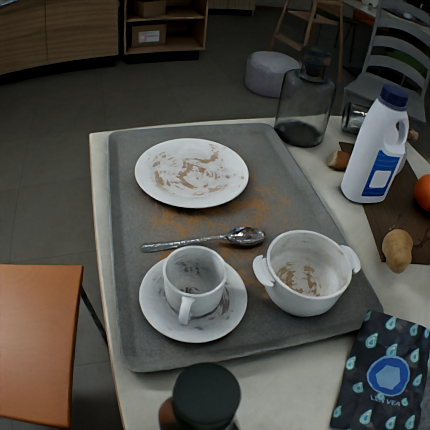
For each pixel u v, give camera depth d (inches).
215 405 8.35
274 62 99.92
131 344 17.54
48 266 34.18
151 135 31.02
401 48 74.43
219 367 9.11
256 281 21.13
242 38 148.08
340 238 23.52
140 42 116.17
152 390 16.28
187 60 122.43
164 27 115.06
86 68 113.28
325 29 182.04
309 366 17.70
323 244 21.00
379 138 23.08
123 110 93.53
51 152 78.44
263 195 26.62
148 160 27.70
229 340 18.32
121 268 20.77
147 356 17.31
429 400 15.78
